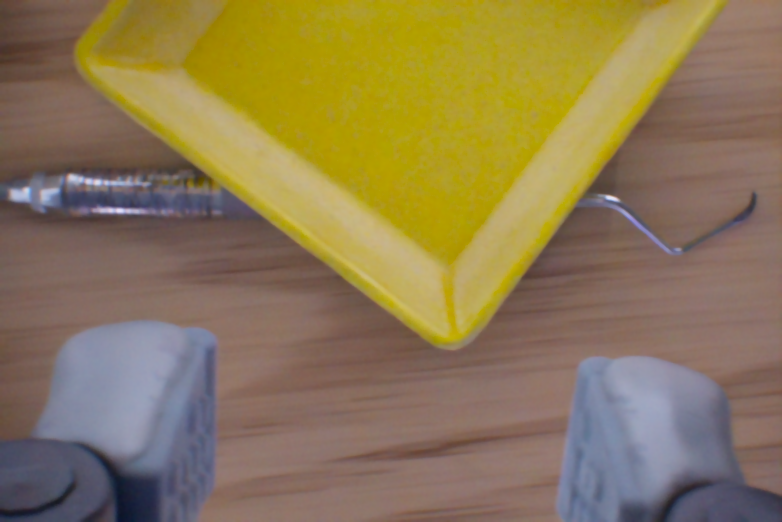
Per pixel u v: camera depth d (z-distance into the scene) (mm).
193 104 236
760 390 254
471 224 238
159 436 103
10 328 255
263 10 242
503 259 227
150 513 101
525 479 255
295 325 254
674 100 252
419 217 238
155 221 254
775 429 254
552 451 255
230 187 224
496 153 239
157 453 101
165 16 235
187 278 254
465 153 239
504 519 255
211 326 254
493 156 239
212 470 123
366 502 256
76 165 254
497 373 254
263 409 255
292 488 256
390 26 242
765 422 254
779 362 253
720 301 253
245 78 241
